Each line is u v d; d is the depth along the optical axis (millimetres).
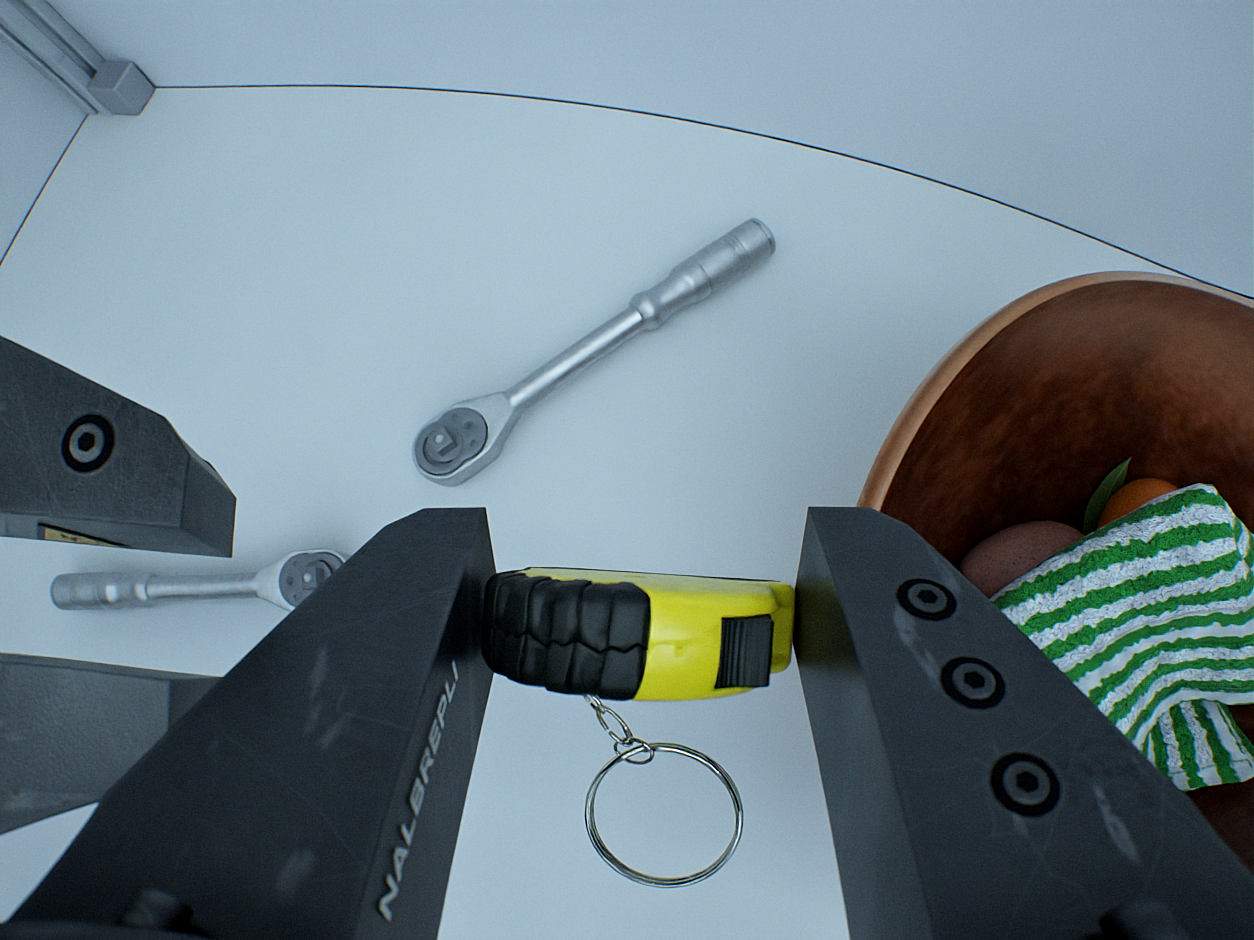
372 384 418
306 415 416
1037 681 69
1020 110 335
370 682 72
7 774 61
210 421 422
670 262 423
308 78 483
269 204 463
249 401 423
